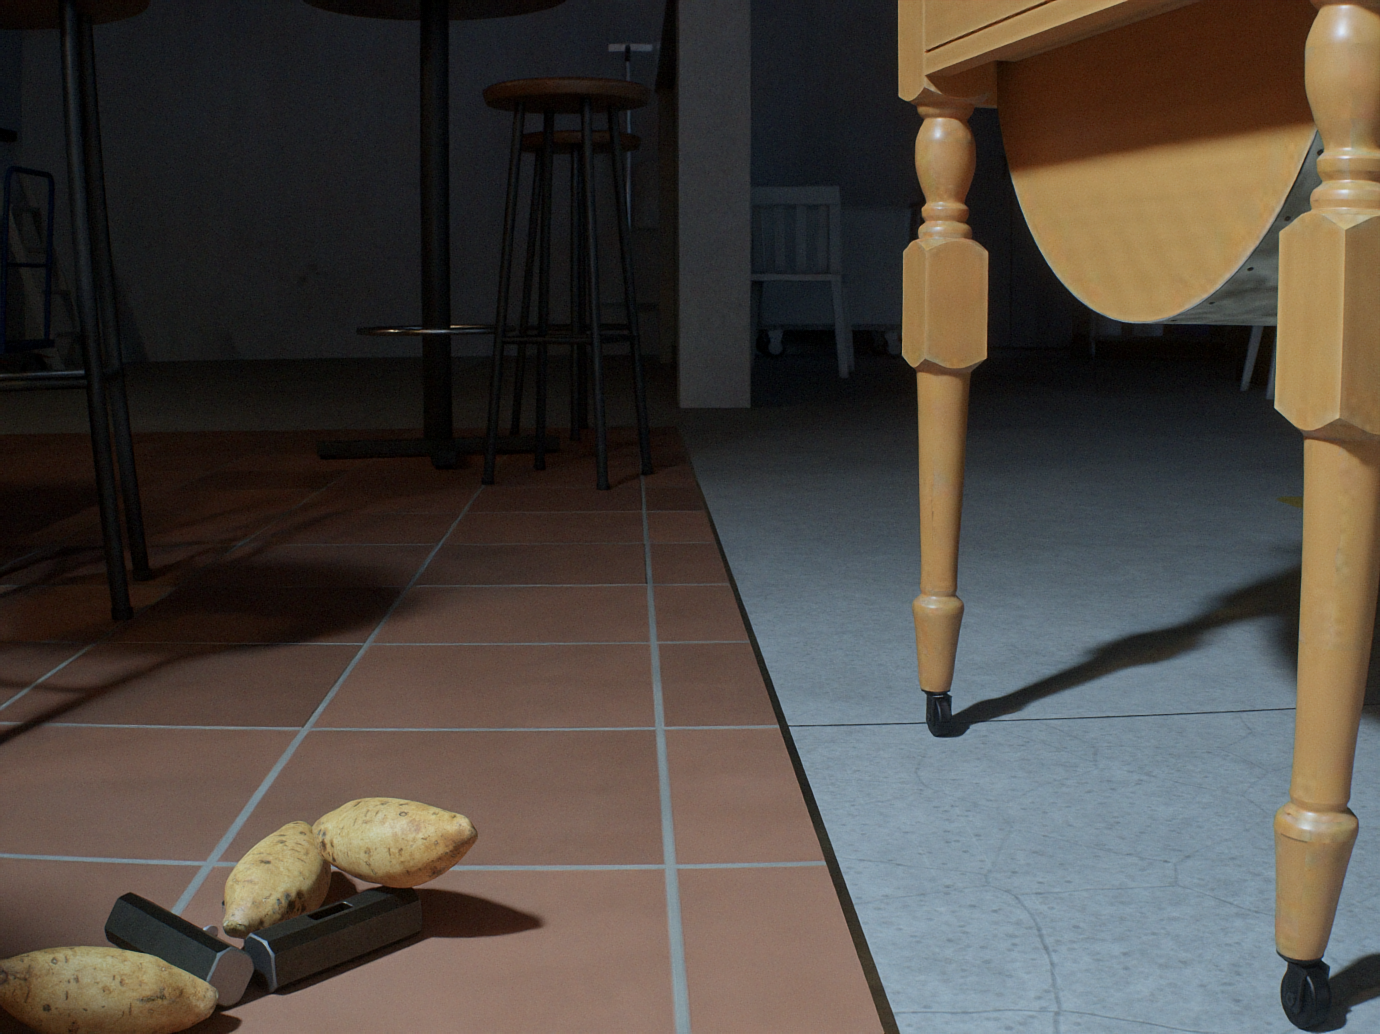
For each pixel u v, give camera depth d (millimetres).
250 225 8029
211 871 888
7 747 1121
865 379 5930
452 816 788
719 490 2647
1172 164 879
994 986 741
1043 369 6794
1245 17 785
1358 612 638
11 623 1562
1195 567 1893
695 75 4330
